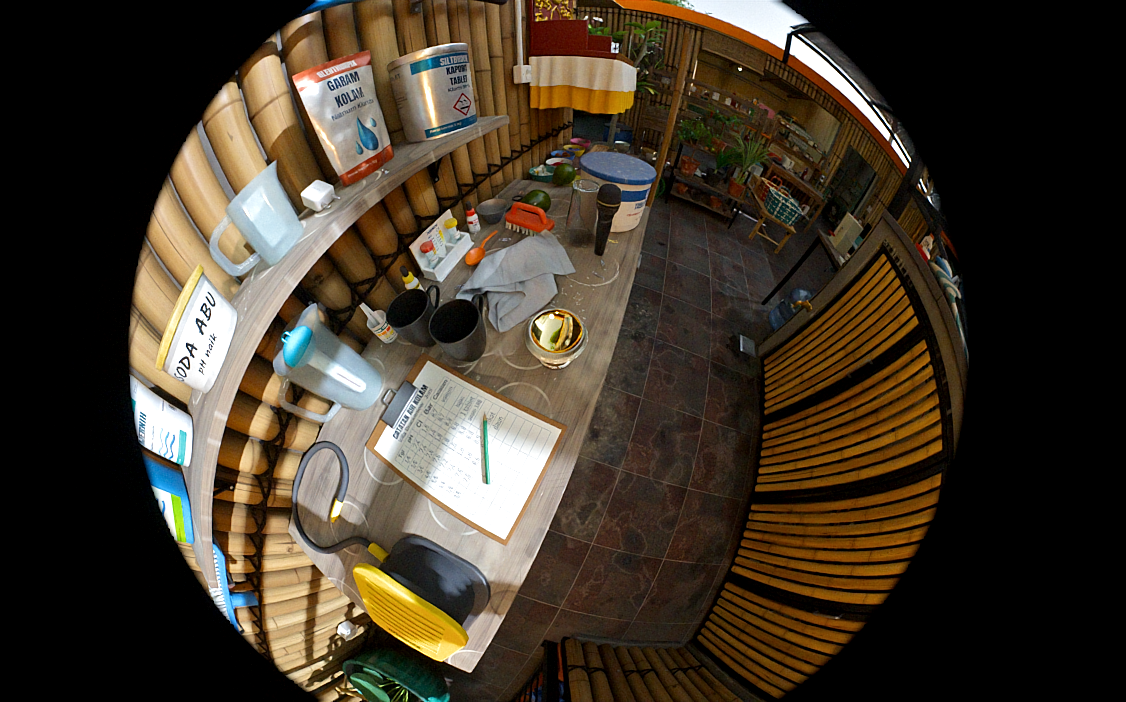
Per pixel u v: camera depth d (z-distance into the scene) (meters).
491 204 0.634
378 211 0.380
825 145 1.262
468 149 0.548
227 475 0.138
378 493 0.327
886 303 0.333
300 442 0.329
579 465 1.123
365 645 0.398
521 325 0.482
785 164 1.870
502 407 0.403
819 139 1.345
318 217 0.197
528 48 0.428
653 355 1.392
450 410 0.399
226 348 0.107
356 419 0.388
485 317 0.491
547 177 0.821
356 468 0.344
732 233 2.060
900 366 0.245
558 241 0.600
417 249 0.476
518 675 0.511
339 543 0.258
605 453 1.147
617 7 0.918
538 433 0.384
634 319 1.508
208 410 0.078
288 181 0.179
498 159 0.662
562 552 0.922
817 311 0.837
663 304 1.568
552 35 0.354
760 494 0.877
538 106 0.617
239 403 0.188
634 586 0.811
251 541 0.140
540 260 0.541
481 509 0.326
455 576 0.238
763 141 1.956
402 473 0.345
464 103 0.265
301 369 0.321
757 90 2.034
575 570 0.874
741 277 1.737
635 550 0.909
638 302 1.571
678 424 1.201
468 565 0.273
